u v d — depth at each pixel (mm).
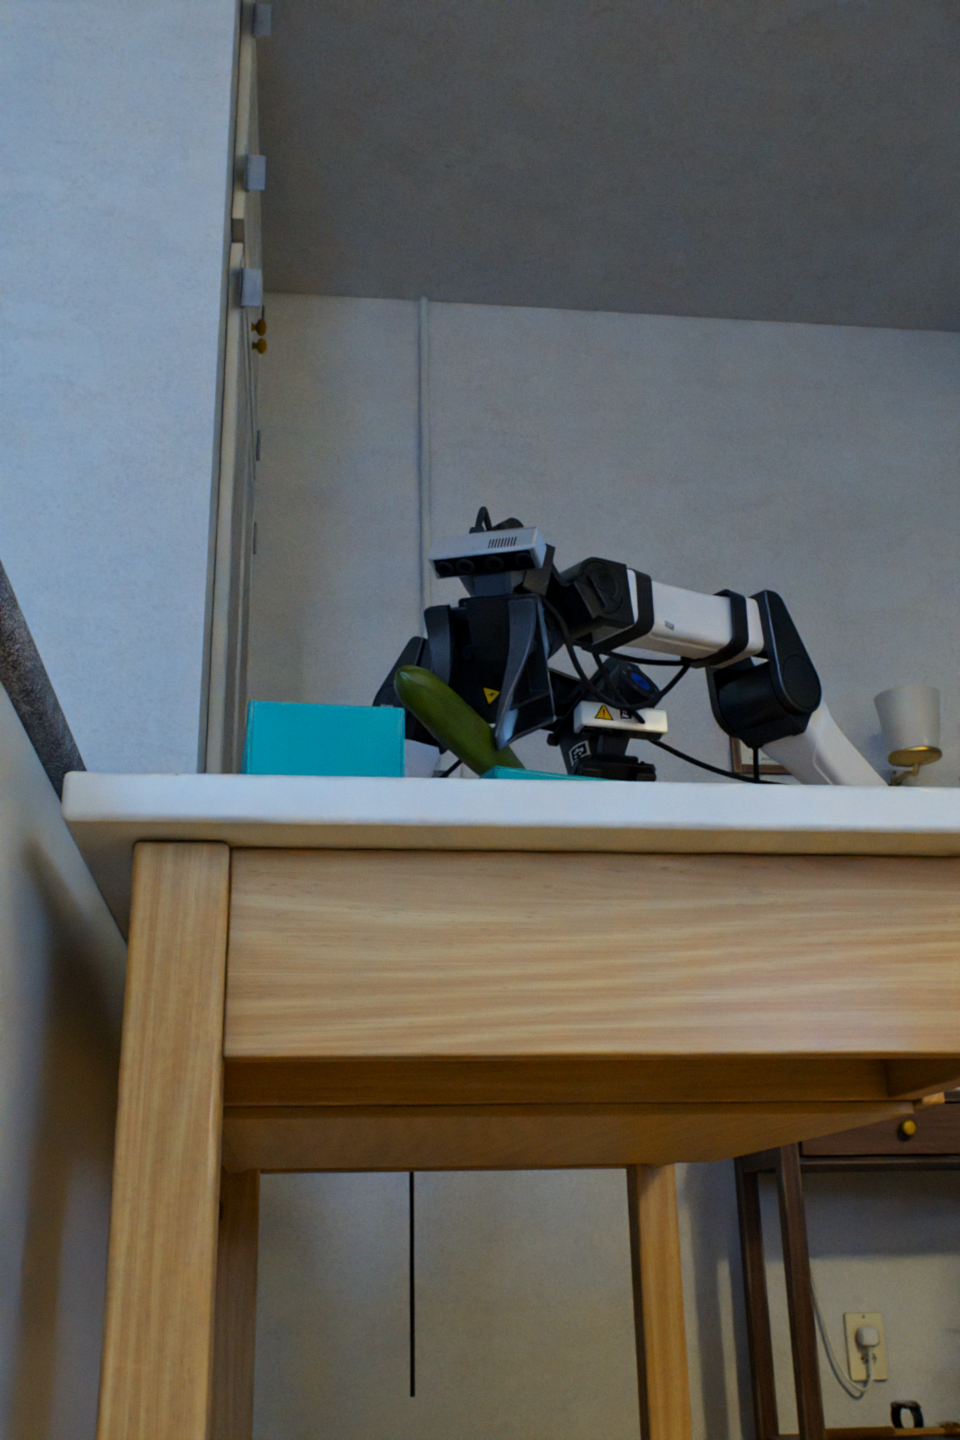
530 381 3436
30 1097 742
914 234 3288
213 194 2178
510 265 3361
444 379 3409
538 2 2660
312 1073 873
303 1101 867
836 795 703
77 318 2074
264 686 3084
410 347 3428
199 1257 623
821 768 1425
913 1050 706
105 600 1927
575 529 3310
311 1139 1014
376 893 701
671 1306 1488
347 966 687
